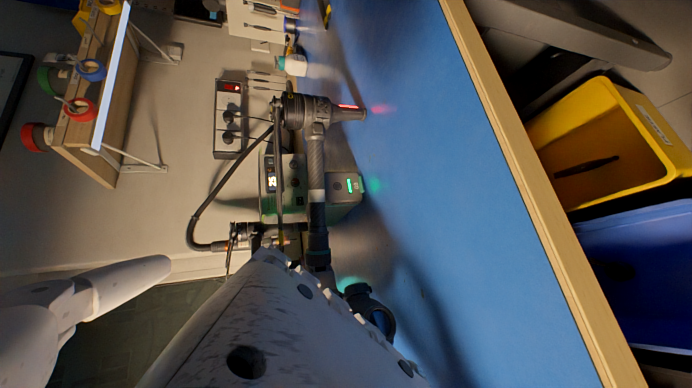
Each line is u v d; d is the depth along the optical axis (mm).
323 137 341
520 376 163
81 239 695
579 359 133
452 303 217
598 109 660
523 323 160
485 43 734
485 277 186
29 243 657
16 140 733
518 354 164
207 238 797
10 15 861
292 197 708
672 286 579
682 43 559
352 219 429
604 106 651
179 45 1034
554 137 774
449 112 215
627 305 649
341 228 484
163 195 803
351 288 280
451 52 212
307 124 332
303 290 72
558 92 633
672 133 555
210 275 826
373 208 354
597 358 128
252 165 938
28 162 722
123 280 79
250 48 1150
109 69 682
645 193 617
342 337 64
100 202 741
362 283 284
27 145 568
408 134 272
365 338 75
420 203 255
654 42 598
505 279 171
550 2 749
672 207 468
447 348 224
